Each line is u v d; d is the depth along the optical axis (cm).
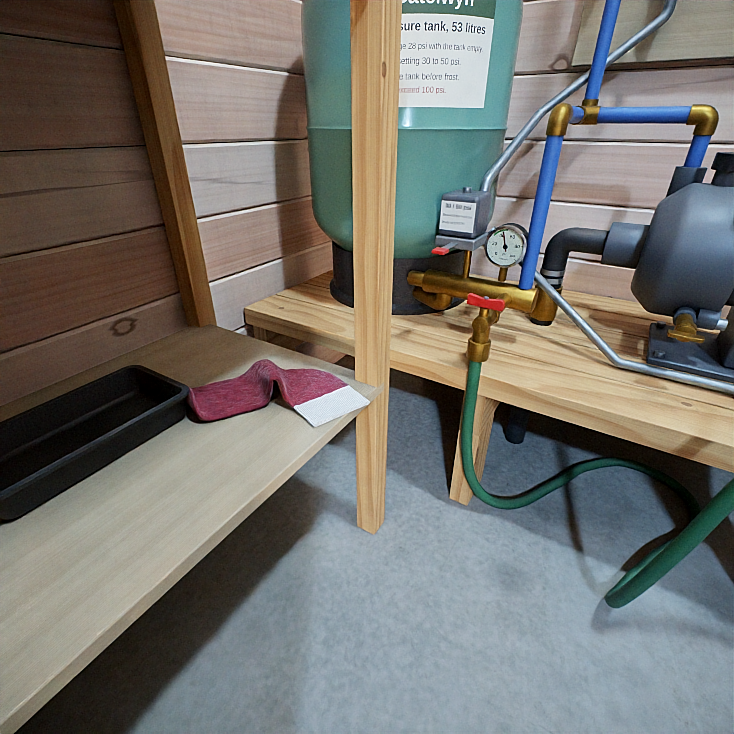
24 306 57.2
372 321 55.2
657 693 54.9
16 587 34.0
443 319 85.1
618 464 90.3
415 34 61.3
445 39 61.9
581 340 77.0
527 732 51.3
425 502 82.5
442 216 69.7
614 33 76.5
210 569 70.0
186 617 63.2
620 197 87.9
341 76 67.1
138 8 55.0
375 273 51.8
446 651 59.2
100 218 62.3
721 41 70.1
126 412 54.0
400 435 100.2
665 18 69.9
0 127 50.3
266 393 55.4
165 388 54.2
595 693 54.9
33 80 51.7
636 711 53.2
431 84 64.4
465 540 75.0
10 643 30.3
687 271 60.0
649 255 63.5
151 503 41.5
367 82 42.5
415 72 63.6
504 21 64.9
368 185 47.3
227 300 86.9
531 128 76.5
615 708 53.5
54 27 52.1
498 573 69.5
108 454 45.4
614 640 60.5
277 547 73.6
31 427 48.1
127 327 70.3
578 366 68.7
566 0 79.4
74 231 59.9
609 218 90.5
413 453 94.7
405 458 93.3
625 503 82.4
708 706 53.7
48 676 28.5
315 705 53.7
